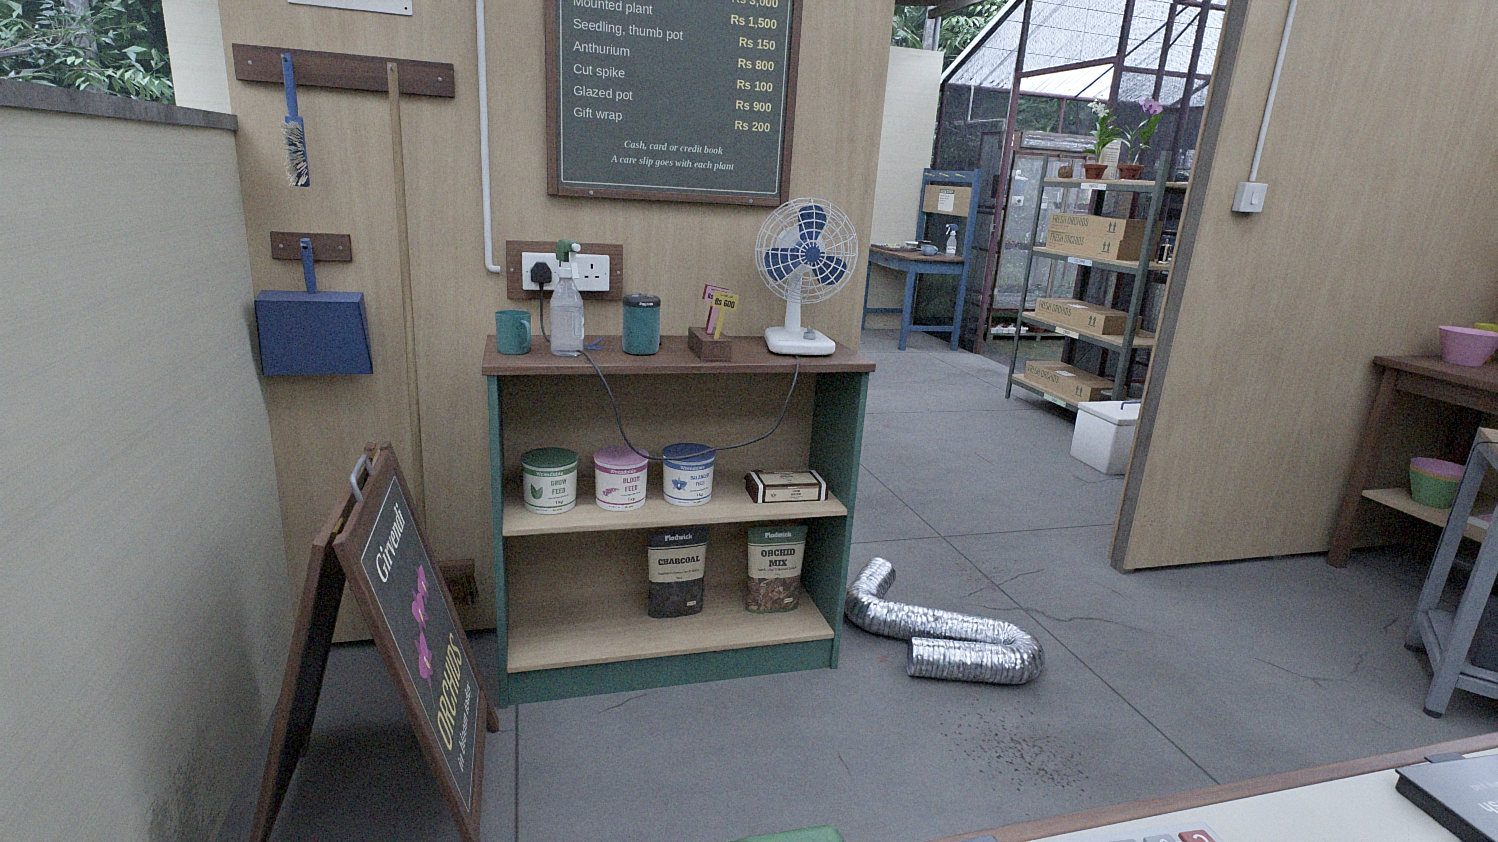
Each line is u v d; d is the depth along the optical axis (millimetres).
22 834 933
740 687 2034
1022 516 3217
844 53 1970
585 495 1979
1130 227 4089
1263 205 2451
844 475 2011
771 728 1891
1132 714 2026
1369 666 2307
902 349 6266
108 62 13780
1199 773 1831
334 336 1777
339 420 1907
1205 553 2837
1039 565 2803
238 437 1663
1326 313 2653
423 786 1652
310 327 1754
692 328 1901
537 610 2117
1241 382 2642
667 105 1881
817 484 2019
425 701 1358
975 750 1860
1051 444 4162
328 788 1631
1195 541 2806
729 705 1963
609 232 1946
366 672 2001
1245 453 2744
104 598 1124
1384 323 2738
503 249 1892
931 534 2998
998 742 1891
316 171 1739
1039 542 2988
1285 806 515
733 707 1957
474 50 1751
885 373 5483
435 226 1836
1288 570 2886
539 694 1926
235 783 1602
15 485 935
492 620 2170
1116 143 4564
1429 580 2338
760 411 2175
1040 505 3341
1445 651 2055
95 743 1093
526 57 1783
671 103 1882
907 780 1753
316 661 1513
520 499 1932
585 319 1994
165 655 1308
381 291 1847
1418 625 2339
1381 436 2779
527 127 1826
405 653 1324
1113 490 3565
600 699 1955
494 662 2073
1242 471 2766
